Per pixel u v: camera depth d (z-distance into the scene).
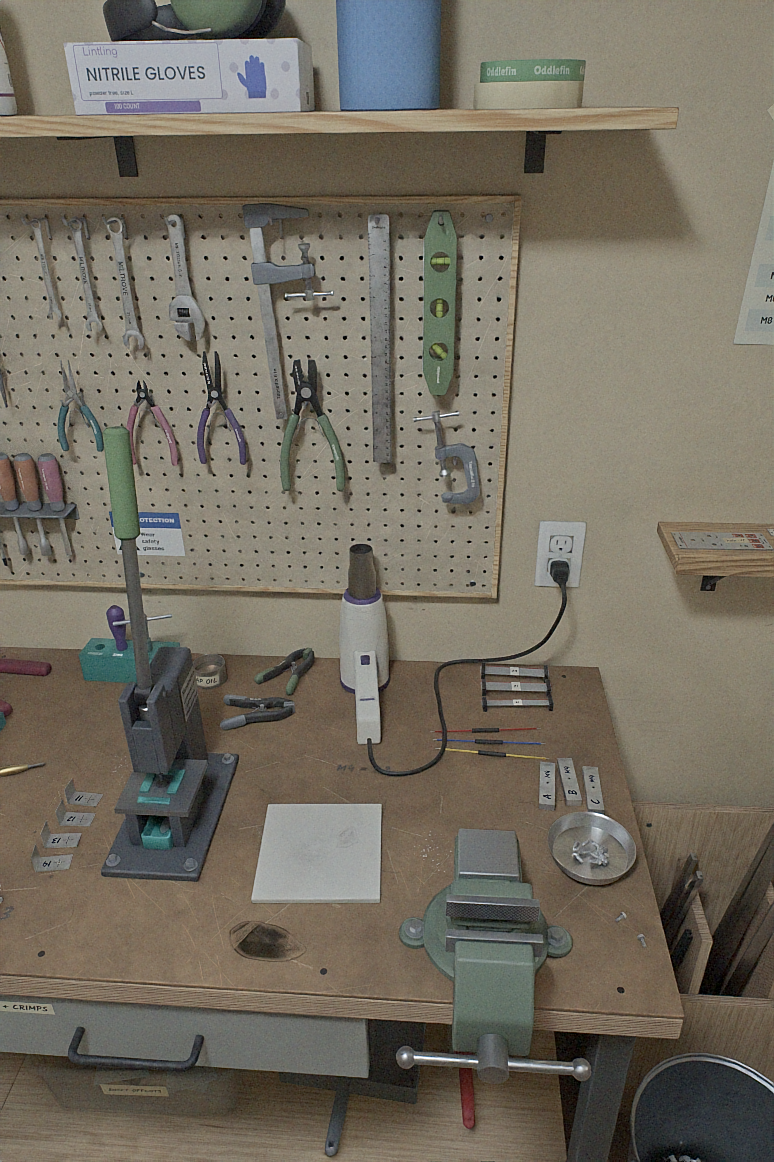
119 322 1.121
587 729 1.217
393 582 1.292
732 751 1.438
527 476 1.212
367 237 1.042
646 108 0.800
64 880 0.991
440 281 1.023
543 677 1.326
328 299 1.084
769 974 1.413
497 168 1.014
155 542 1.289
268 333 1.077
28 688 1.321
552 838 1.015
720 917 1.580
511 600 1.320
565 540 1.252
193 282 1.087
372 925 0.931
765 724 1.404
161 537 1.283
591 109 0.804
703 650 1.339
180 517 1.263
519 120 0.813
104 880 0.991
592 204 1.025
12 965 0.894
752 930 1.494
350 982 0.871
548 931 0.906
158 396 1.169
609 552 1.264
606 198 1.021
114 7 0.840
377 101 0.855
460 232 1.031
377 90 0.850
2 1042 0.977
